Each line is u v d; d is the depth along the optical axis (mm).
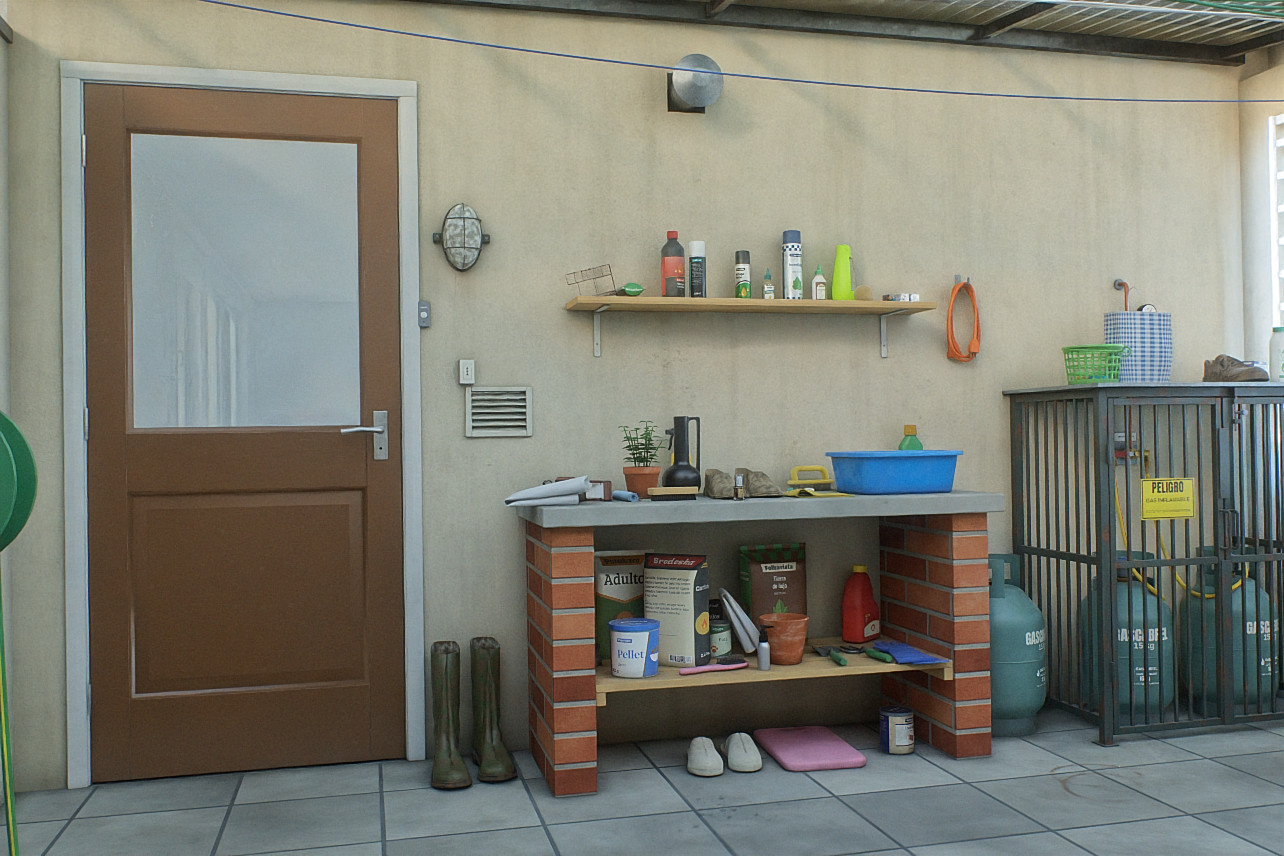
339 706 3400
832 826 2797
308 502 3392
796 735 3552
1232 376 3757
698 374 3689
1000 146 3973
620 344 3626
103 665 3241
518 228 3551
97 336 3250
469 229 3408
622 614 3466
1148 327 3871
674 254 3562
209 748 3308
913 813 2884
